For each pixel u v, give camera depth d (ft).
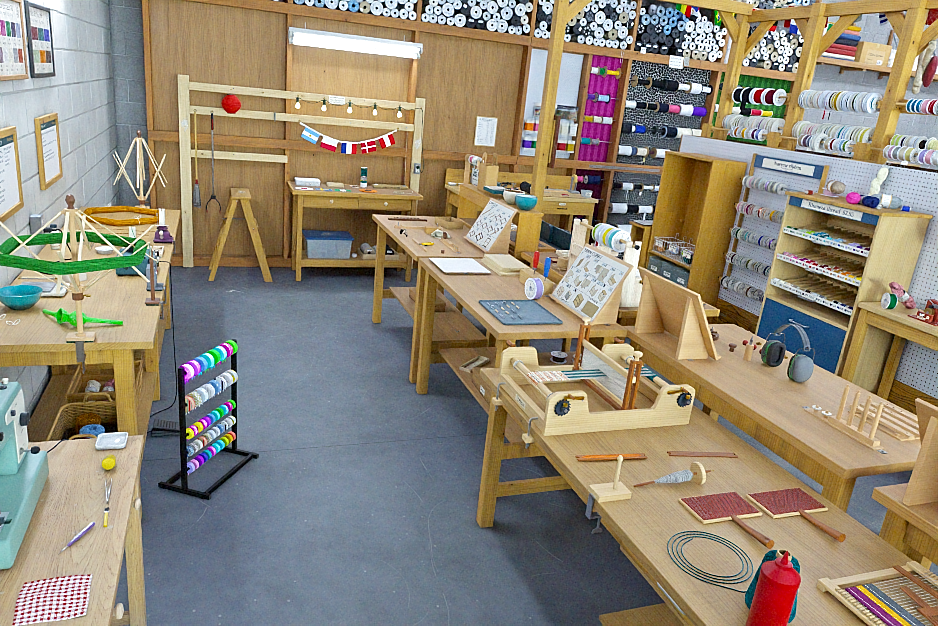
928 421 6.241
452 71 22.685
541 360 14.812
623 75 24.435
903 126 31.389
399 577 8.934
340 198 20.771
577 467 7.223
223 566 8.800
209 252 21.997
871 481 12.663
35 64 11.388
